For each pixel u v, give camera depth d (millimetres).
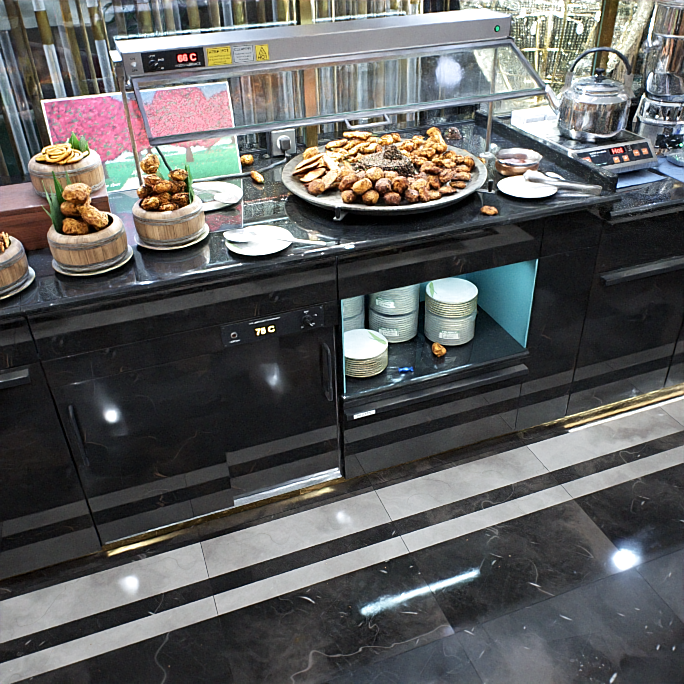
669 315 2440
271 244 1787
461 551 2107
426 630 1886
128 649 1863
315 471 2250
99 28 2217
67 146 1773
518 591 1982
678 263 2278
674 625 1878
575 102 2253
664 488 2301
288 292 1835
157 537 2186
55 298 1593
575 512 2224
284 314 1865
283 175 2071
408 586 2006
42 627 1927
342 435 2197
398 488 2335
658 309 2402
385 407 2139
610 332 2376
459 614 1924
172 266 1713
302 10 2236
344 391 2091
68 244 1619
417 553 2105
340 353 2005
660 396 2712
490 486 2331
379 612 1937
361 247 1797
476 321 2416
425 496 2301
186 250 1789
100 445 1875
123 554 2133
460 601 1959
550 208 1959
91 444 1863
